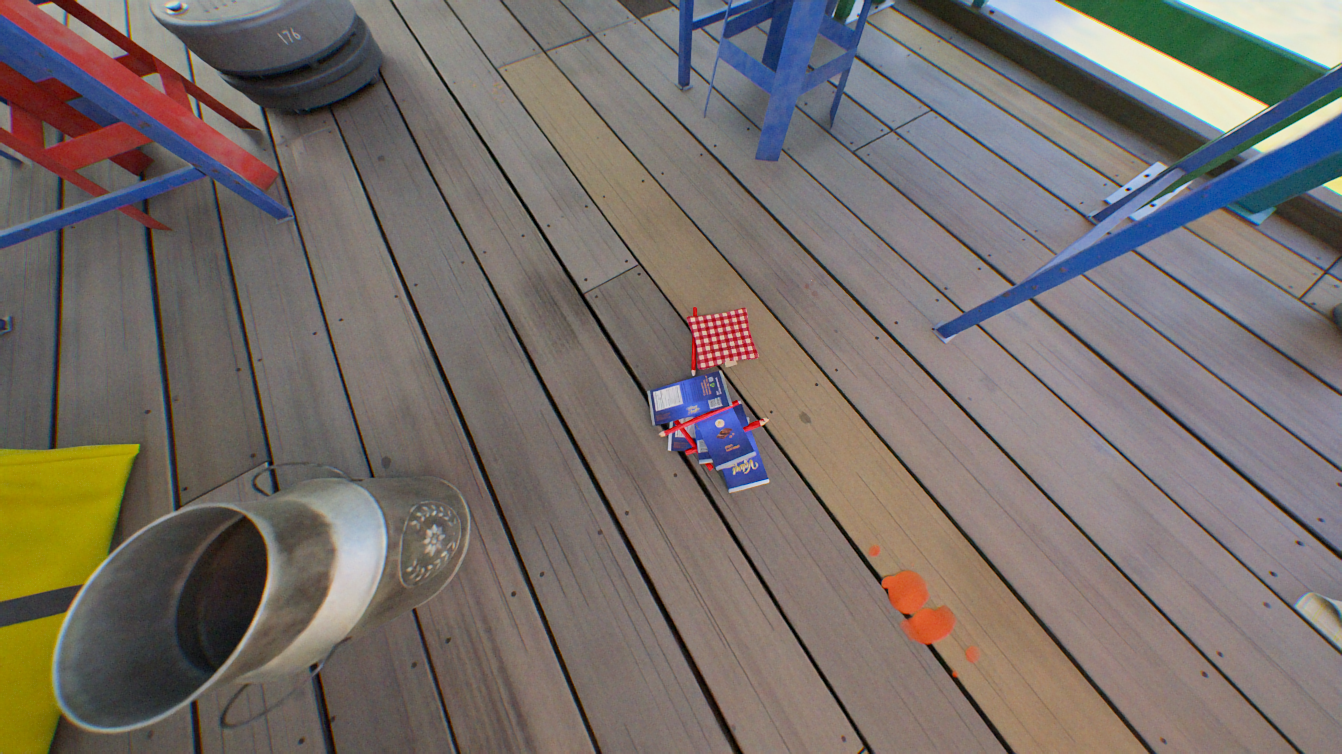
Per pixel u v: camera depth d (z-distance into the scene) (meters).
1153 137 0.914
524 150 0.903
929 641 0.508
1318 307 0.724
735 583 0.537
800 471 0.603
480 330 0.705
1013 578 0.540
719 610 0.524
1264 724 0.475
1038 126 0.939
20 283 0.745
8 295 0.734
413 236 0.796
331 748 0.469
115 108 0.562
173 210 0.824
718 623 0.518
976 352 0.684
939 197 0.841
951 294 0.737
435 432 0.625
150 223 0.782
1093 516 0.572
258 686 0.488
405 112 0.958
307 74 0.868
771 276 0.755
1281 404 0.647
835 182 0.859
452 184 0.856
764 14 0.843
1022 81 1.014
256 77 0.860
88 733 0.471
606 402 0.647
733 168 0.878
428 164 0.882
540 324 0.709
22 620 0.442
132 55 0.745
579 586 0.537
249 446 0.616
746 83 1.009
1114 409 0.643
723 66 1.041
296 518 0.347
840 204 0.832
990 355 0.682
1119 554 0.551
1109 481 0.593
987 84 1.009
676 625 0.518
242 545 0.416
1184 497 0.585
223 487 0.588
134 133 0.675
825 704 0.483
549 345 0.691
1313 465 0.605
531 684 0.491
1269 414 0.641
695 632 0.514
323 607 0.345
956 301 0.730
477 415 0.638
